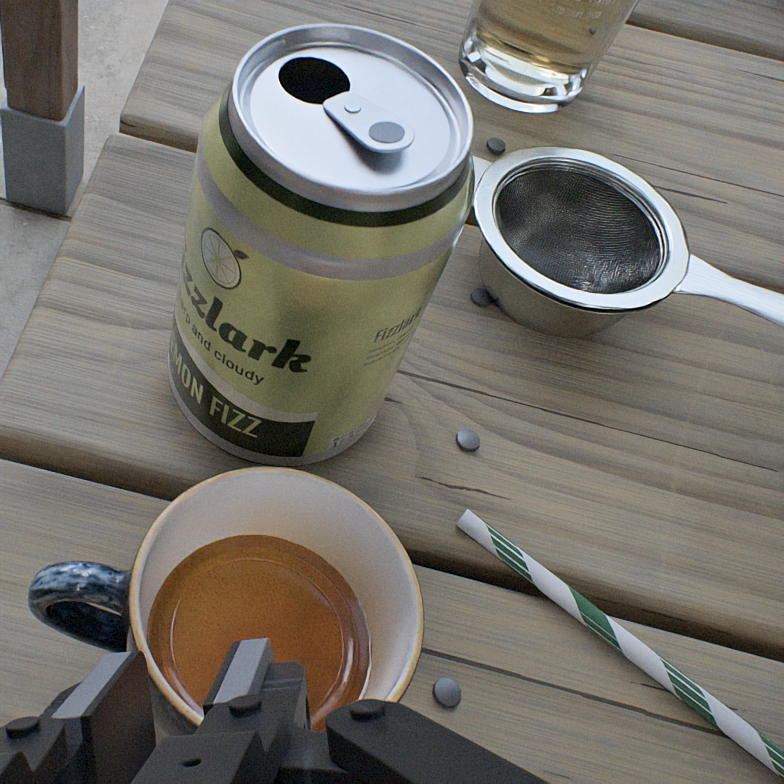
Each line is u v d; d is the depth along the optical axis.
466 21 0.449
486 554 0.300
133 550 0.281
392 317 0.242
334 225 0.216
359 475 0.306
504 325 0.351
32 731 0.154
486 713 0.271
